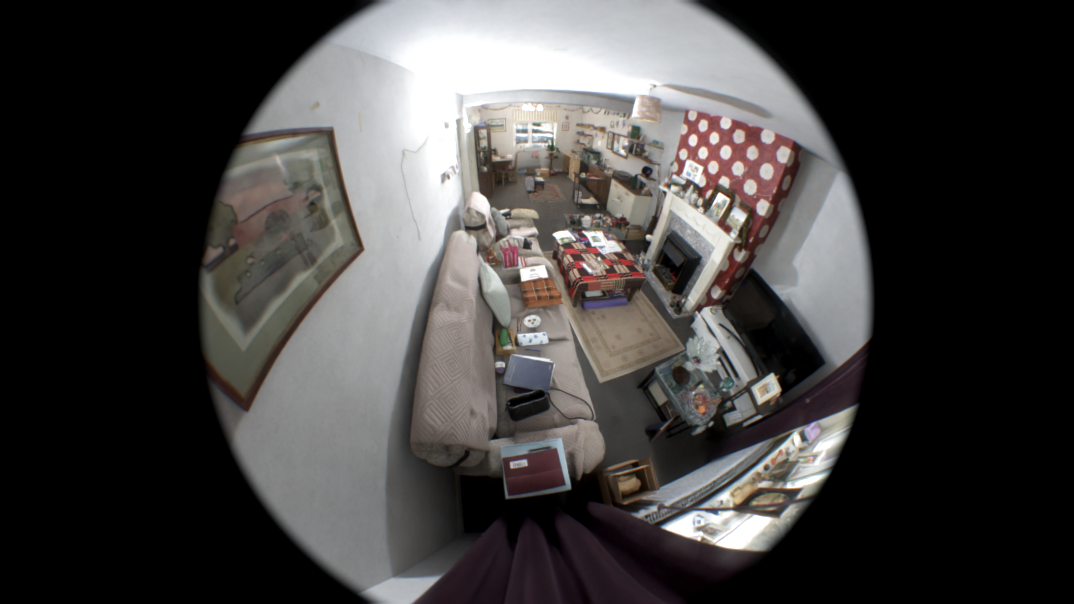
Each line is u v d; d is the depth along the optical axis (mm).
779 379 1273
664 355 2185
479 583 270
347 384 548
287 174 288
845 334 721
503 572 444
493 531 629
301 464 269
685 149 2150
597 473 1157
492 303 1635
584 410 1376
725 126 1433
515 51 811
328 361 480
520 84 2002
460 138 3007
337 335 540
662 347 2258
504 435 1296
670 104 1879
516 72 1360
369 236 753
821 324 989
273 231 280
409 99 931
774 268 1521
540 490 887
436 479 1017
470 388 1104
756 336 1594
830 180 659
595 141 5332
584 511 945
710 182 1925
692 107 1592
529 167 6980
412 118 1034
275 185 258
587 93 2494
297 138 282
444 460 748
